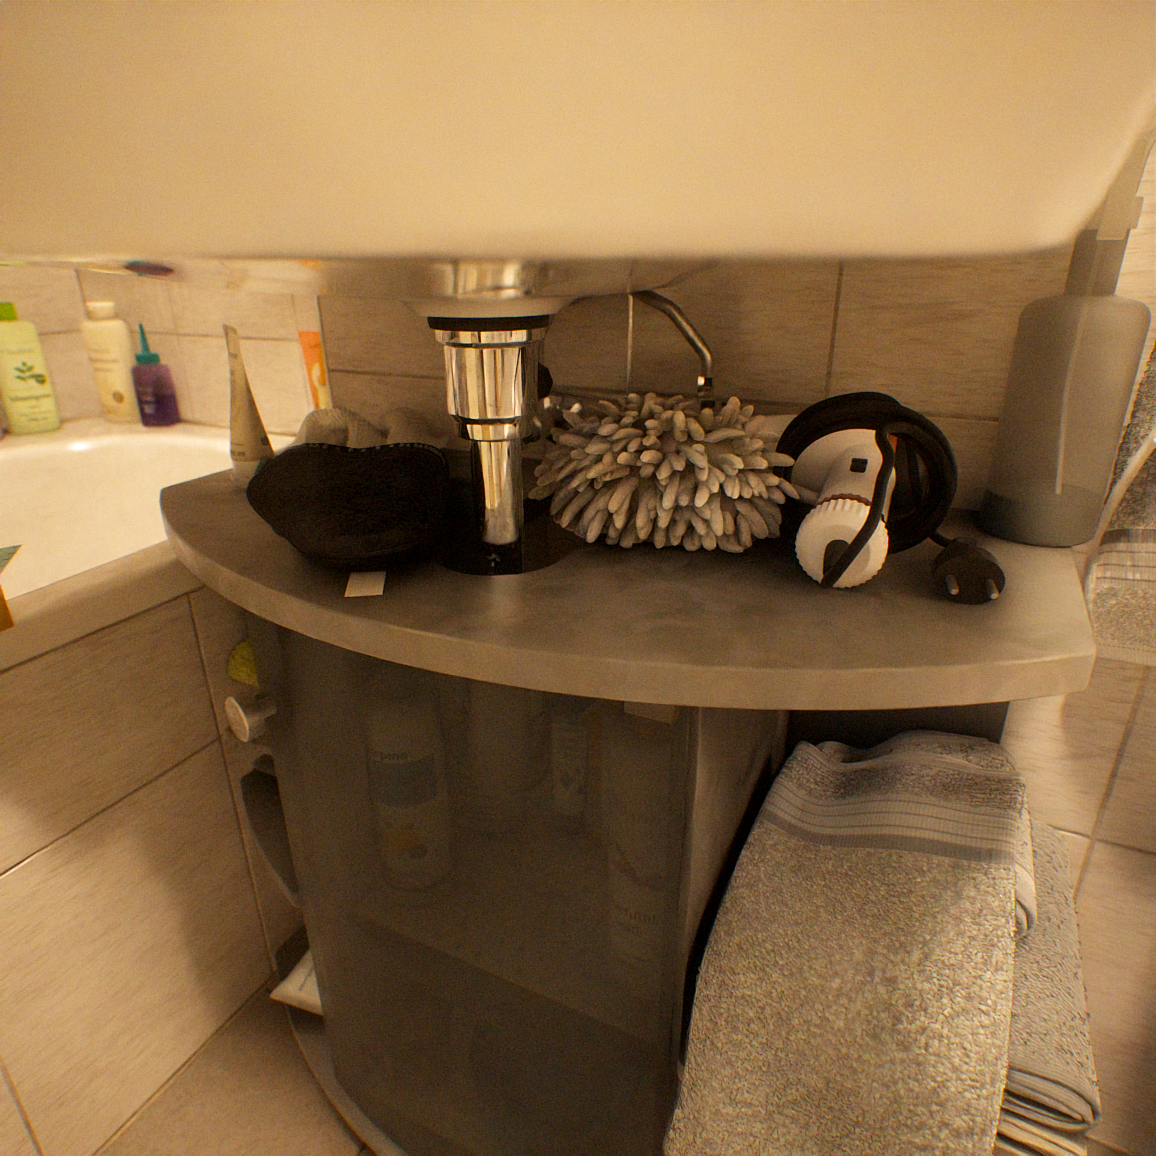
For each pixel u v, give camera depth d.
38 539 1.121
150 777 0.714
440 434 0.785
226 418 1.218
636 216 0.194
